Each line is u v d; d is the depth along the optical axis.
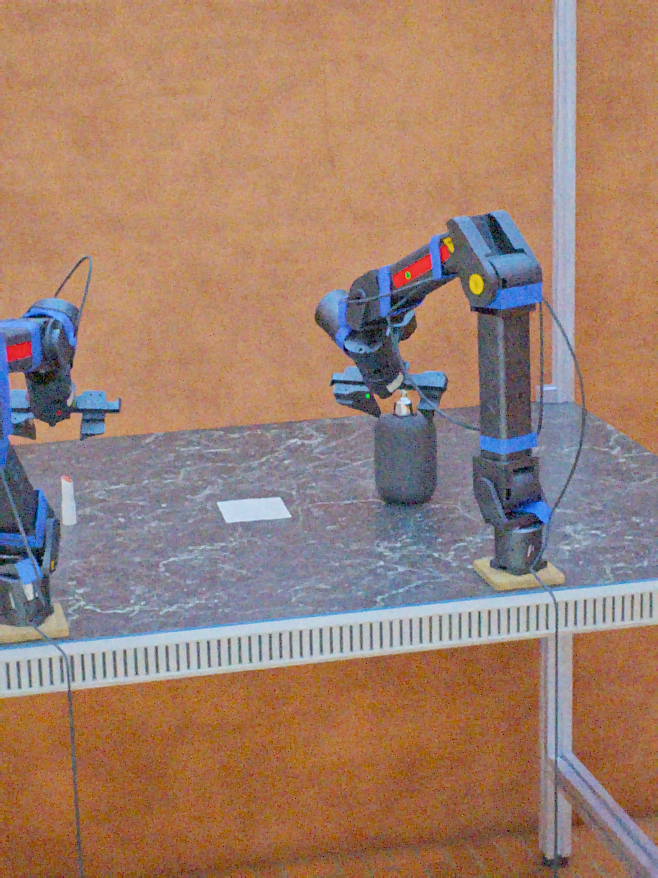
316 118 3.383
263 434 3.309
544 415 3.384
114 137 3.319
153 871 3.658
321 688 3.641
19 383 3.385
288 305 3.452
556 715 2.522
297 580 2.600
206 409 3.466
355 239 3.449
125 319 3.397
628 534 2.750
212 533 2.801
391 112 3.408
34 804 3.577
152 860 3.652
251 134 3.366
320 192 3.416
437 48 3.398
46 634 2.413
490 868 3.664
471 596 2.524
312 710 3.647
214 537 2.783
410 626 2.480
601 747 3.794
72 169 3.317
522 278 2.495
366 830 3.730
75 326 2.496
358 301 2.651
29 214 3.320
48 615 2.445
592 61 3.462
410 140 3.427
